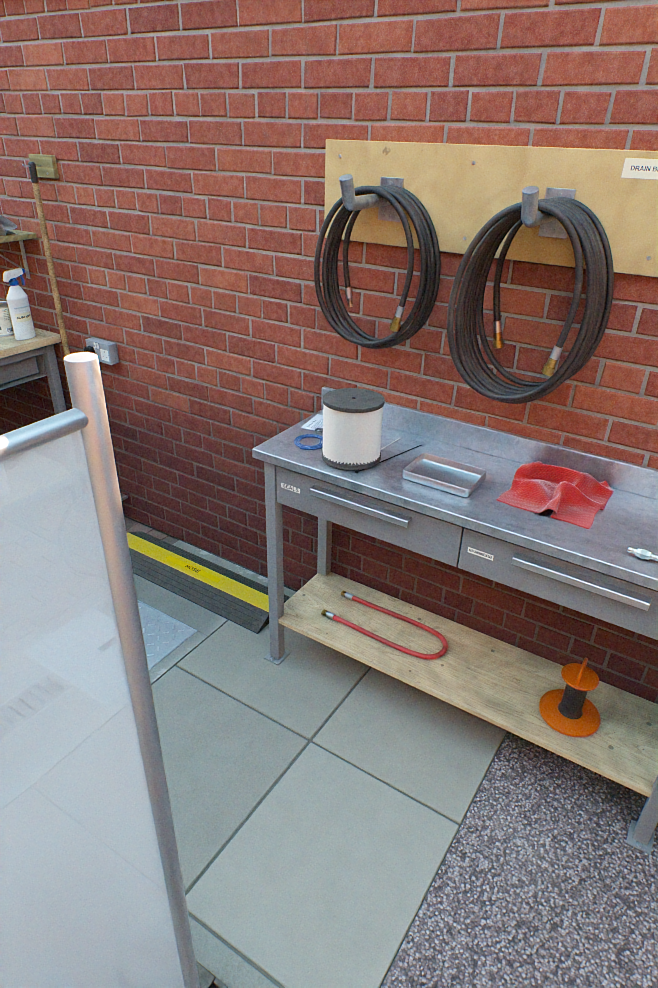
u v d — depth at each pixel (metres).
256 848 1.751
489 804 1.879
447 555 1.740
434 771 1.972
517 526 1.594
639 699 1.981
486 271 1.673
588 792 1.920
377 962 1.518
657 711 1.941
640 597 1.470
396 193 1.695
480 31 1.517
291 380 2.268
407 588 2.374
